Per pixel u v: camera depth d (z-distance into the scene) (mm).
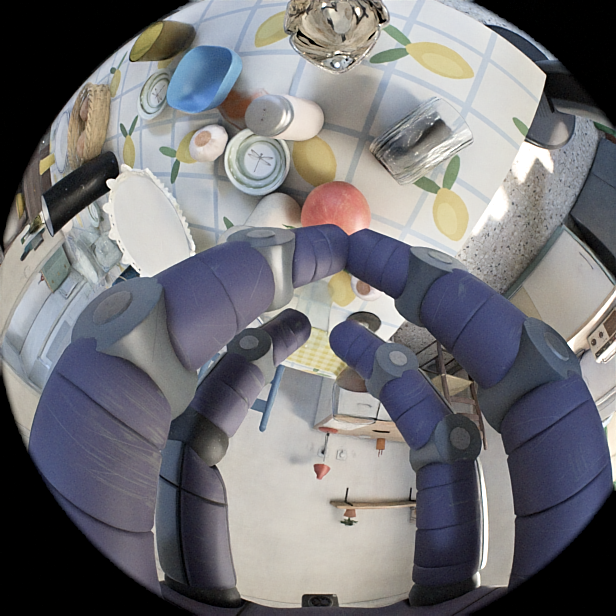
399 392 70
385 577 616
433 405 62
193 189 257
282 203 236
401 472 1435
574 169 356
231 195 266
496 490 744
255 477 1166
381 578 609
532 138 306
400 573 641
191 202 276
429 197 229
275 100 98
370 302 387
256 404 785
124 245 286
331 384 1427
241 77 128
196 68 93
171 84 90
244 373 68
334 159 216
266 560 660
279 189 255
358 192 208
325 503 1150
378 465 1456
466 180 197
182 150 204
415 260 53
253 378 70
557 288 656
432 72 103
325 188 199
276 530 896
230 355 72
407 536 971
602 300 333
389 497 1256
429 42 67
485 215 821
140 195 204
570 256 560
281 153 207
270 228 58
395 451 1570
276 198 237
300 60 115
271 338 84
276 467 1270
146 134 165
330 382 1485
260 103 99
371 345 87
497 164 165
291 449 1402
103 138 124
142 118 125
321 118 167
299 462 1346
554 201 577
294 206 249
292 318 95
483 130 139
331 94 152
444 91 119
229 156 204
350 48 67
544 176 517
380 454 1529
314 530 962
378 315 409
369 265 64
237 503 972
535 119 237
